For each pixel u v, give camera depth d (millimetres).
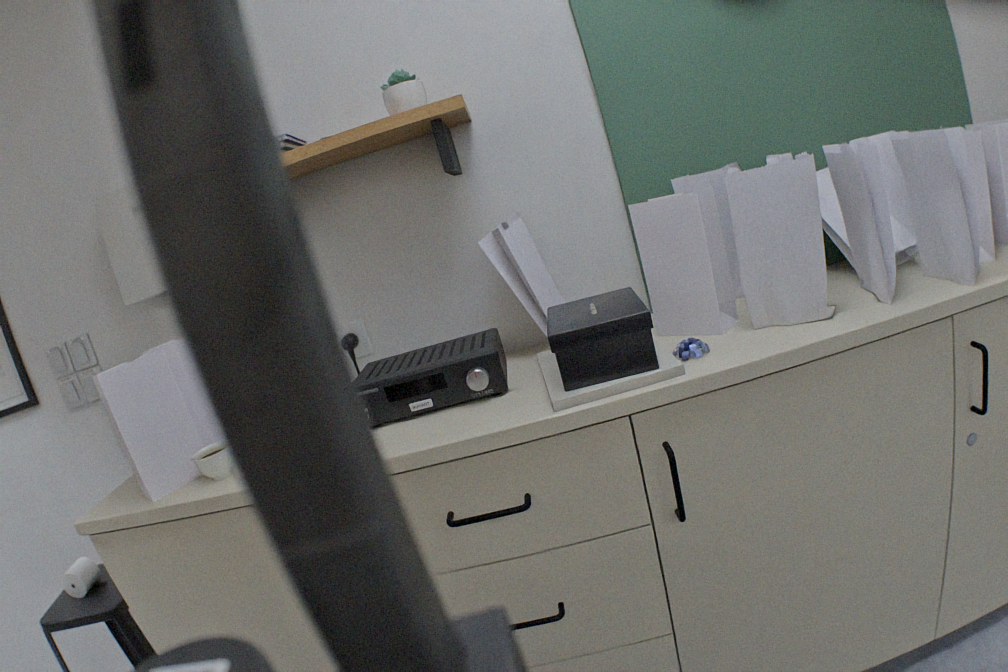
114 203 1117
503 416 897
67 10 1065
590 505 891
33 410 1320
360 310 1246
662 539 907
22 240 1205
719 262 984
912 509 900
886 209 814
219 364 144
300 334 146
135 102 127
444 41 1106
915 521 907
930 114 1098
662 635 965
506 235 1062
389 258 1218
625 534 905
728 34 1075
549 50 1110
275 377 146
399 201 1189
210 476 937
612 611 945
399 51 1111
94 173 1167
